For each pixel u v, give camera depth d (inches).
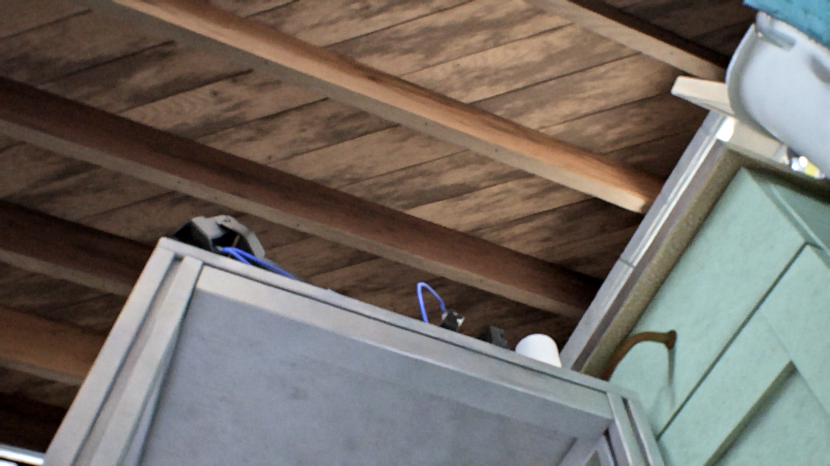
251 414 30.14
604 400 29.68
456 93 89.55
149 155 84.86
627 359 33.93
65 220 96.19
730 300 28.11
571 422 28.99
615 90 90.05
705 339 28.85
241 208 85.88
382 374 27.35
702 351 28.80
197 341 28.08
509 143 84.69
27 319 102.51
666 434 29.39
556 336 109.72
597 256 102.58
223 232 40.86
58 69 86.19
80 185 94.14
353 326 26.85
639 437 28.75
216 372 28.91
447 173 95.09
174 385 29.18
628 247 84.56
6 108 81.25
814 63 24.59
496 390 27.96
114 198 95.28
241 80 87.65
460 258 93.76
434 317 107.15
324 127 91.23
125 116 89.47
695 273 30.86
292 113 90.13
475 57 87.31
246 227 41.81
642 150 94.38
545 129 92.39
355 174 94.70
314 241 99.69
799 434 23.33
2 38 84.08
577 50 87.31
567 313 95.61
